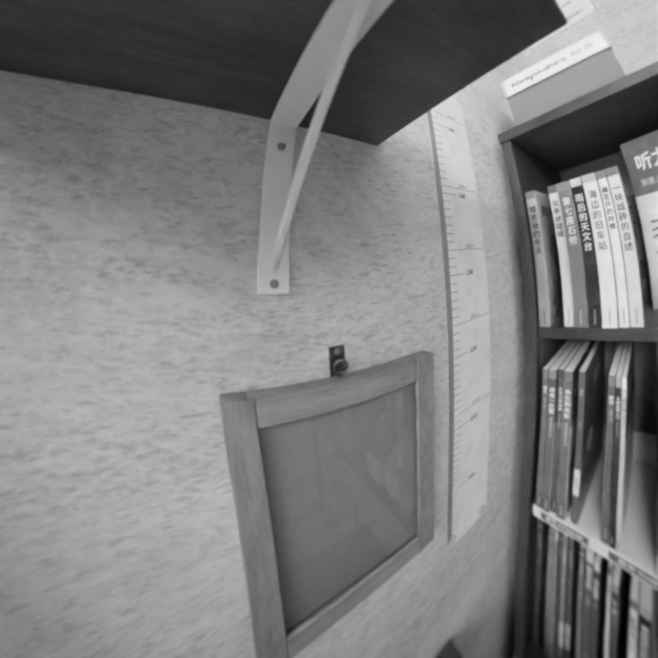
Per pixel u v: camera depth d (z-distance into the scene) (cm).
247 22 10.6
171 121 15.2
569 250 29.0
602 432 26.9
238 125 18.4
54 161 9.6
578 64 30.6
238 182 17.4
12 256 7.2
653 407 26.3
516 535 22.0
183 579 6.0
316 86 15.8
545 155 44.9
